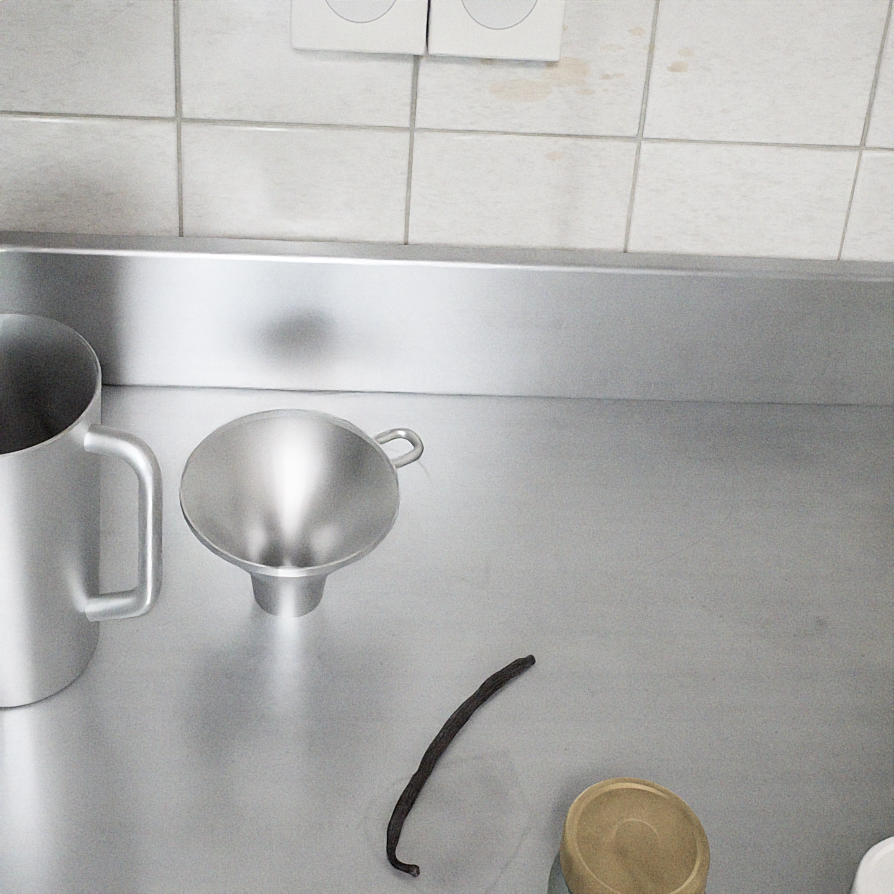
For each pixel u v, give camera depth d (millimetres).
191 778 887
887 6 1051
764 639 999
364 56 1045
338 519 995
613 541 1053
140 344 1114
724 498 1093
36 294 1090
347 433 1006
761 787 913
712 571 1040
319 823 872
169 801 875
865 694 971
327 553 990
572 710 944
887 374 1166
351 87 1055
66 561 879
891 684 979
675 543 1056
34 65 1034
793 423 1159
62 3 1015
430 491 1075
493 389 1151
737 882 865
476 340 1130
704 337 1141
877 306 1137
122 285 1091
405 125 1071
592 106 1073
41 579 872
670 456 1121
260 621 977
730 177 1105
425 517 1056
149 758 895
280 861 852
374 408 1134
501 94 1064
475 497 1074
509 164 1090
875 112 1088
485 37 1006
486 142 1081
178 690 932
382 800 886
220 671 945
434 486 1079
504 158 1087
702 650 988
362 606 993
